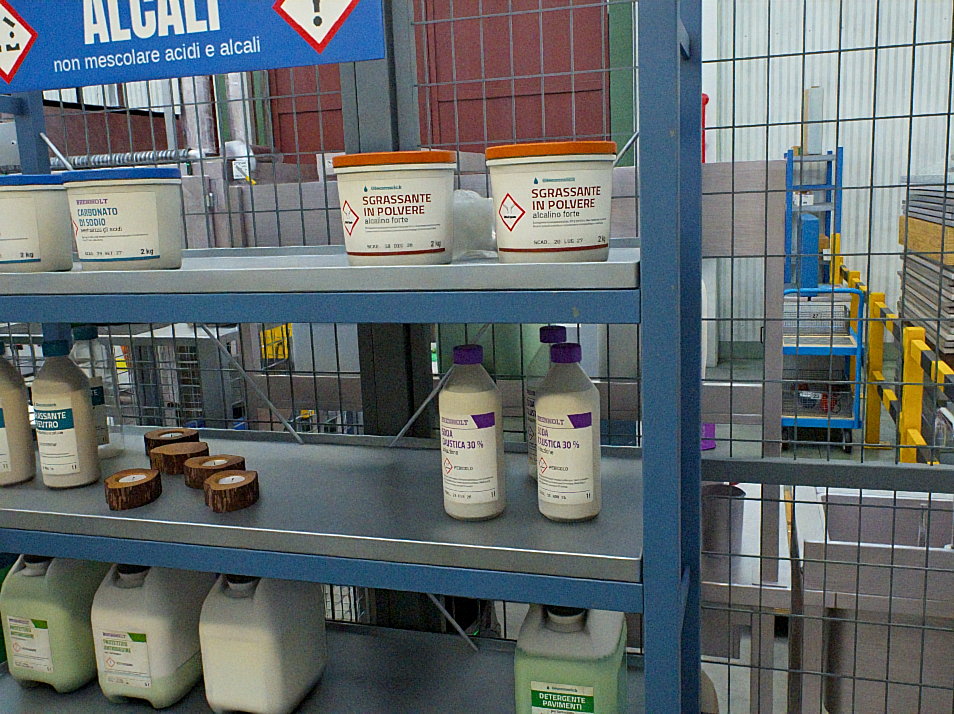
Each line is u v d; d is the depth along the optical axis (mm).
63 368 1462
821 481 1434
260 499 1345
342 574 1149
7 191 1368
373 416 1647
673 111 925
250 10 1039
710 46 7209
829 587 1557
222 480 1346
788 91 7471
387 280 1056
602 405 1629
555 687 1228
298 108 8864
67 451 1415
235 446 1642
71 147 6425
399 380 1601
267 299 1107
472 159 5932
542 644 1230
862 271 7556
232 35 1051
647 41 920
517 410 1679
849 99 7344
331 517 1256
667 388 980
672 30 911
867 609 1544
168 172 1348
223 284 1122
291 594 1419
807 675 1607
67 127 6385
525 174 1115
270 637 1364
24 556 1513
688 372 1388
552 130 8194
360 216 1196
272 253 1595
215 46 1060
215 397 1852
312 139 8897
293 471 1476
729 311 7941
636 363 1616
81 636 1516
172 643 1441
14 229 1382
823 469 1430
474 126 8399
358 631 1689
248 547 1184
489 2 8148
